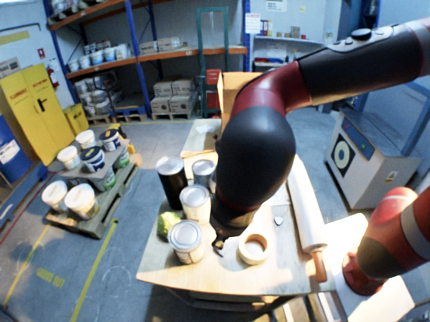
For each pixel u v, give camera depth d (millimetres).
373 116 1539
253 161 173
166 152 2531
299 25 2847
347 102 3541
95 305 1022
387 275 213
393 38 140
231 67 3659
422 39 115
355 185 1424
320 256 450
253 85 256
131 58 2724
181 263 532
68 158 1604
